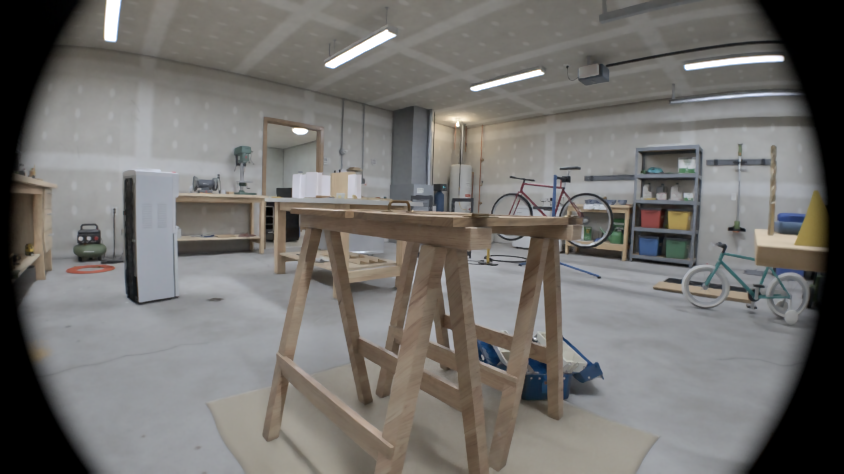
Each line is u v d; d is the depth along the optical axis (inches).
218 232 202.20
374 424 47.04
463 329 32.02
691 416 47.50
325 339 77.19
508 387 39.89
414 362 27.73
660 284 140.37
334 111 248.41
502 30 145.76
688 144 192.72
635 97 218.12
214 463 36.67
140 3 117.97
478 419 34.46
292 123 227.78
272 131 325.08
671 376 61.11
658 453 39.93
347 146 257.67
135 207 90.91
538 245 41.10
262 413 47.74
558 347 45.91
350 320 49.10
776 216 172.27
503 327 89.14
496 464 38.60
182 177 186.81
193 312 89.99
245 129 208.32
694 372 62.16
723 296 103.44
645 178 224.97
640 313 102.90
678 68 165.98
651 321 94.89
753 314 98.76
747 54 135.83
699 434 42.82
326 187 144.69
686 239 194.27
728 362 65.47
